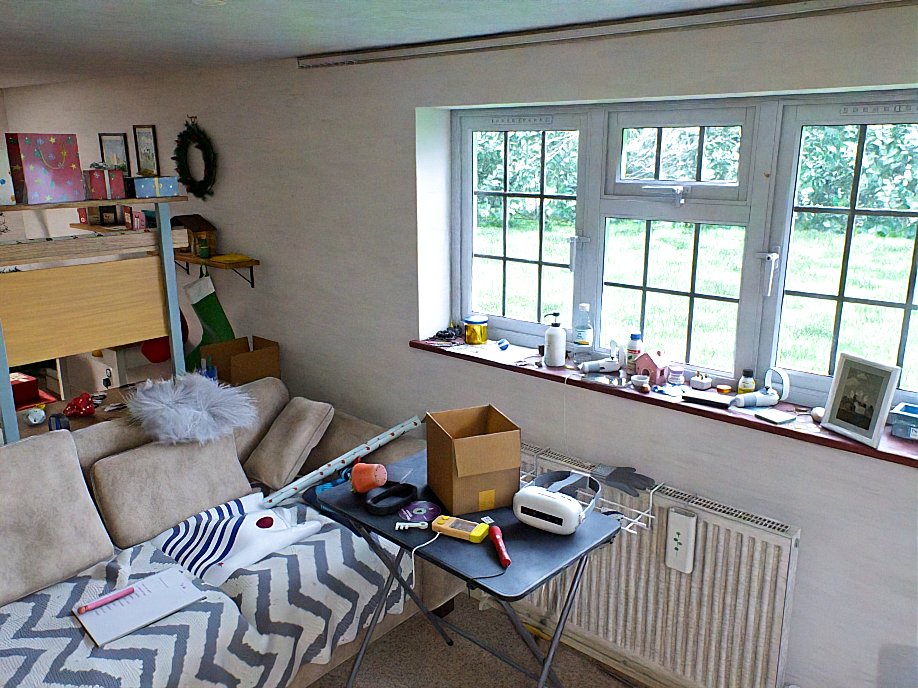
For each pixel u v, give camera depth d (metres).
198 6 1.931
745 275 2.244
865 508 1.970
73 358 5.176
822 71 1.839
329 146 3.056
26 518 2.256
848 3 1.749
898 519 1.924
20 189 2.473
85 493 2.404
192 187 3.732
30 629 2.084
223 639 2.092
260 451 2.941
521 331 2.851
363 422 3.044
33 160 2.444
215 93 3.498
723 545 2.129
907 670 1.984
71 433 2.568
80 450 2.523
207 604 2.171
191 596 2.190
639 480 2.285
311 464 3.084
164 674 1.964
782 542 2.013
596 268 2.571
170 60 3.221
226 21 2.167
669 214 2.362
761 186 2.165
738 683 2.191
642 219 2.443
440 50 2.546
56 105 4.583
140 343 3.927
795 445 2.055
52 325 2.571
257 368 3.425
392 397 3.102
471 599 2.977
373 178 2.925
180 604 2.155
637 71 2.142
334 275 3.194
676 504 2.198
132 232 2.872
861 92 1.961
